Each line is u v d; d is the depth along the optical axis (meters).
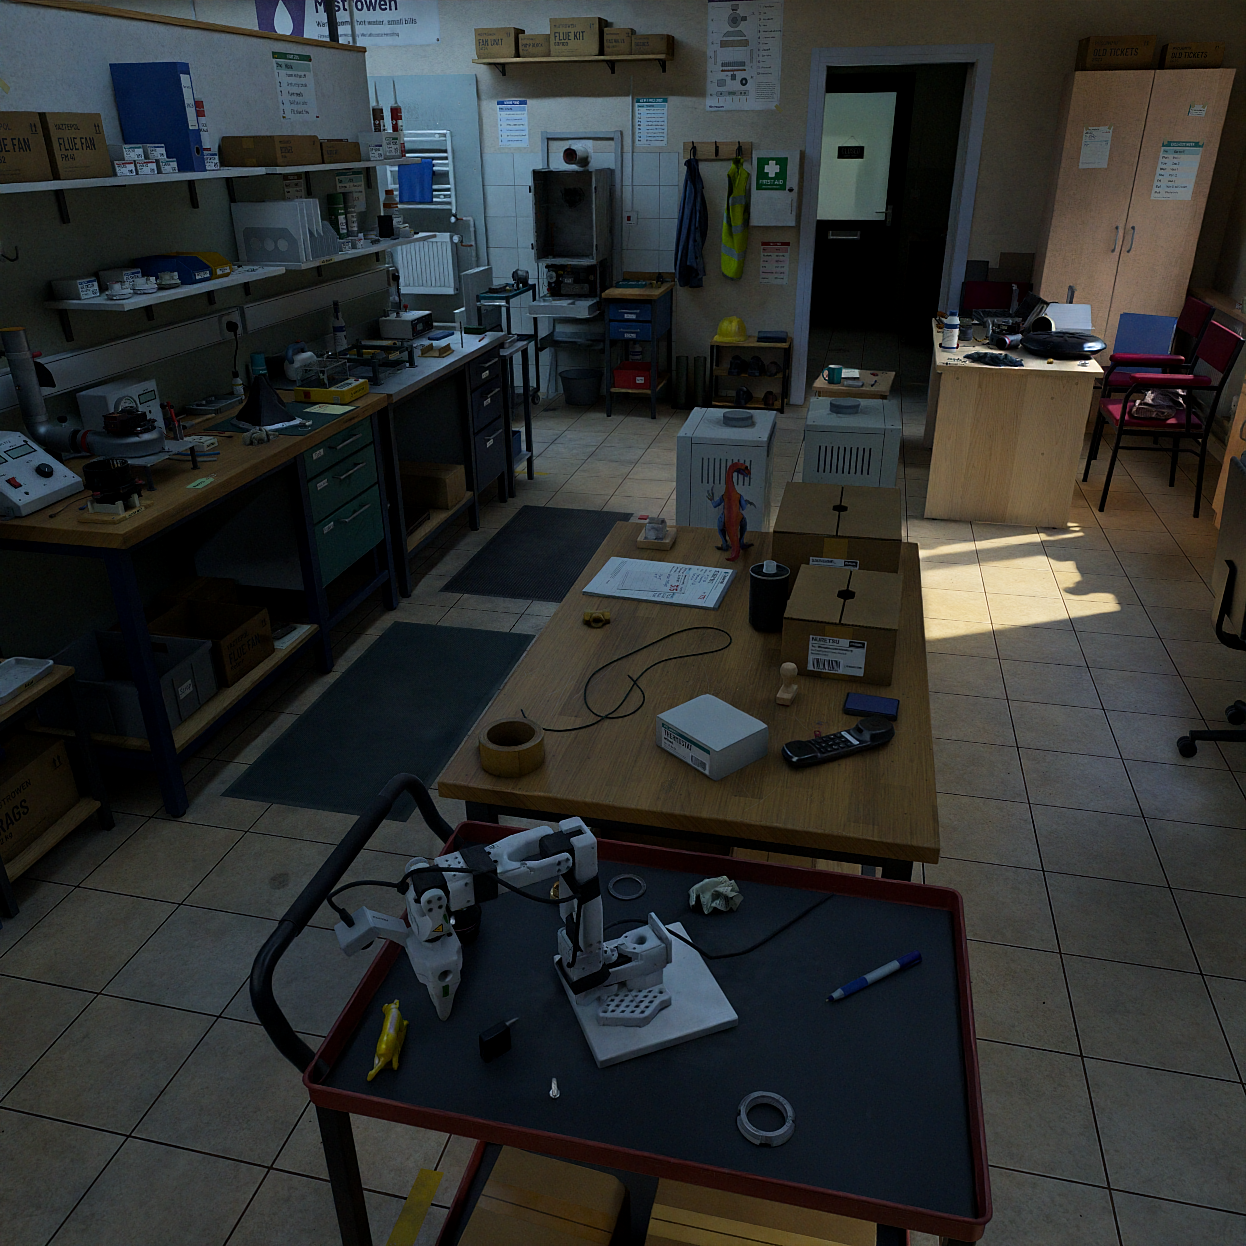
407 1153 1.916
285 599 3.607
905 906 1.343
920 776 1.581
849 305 9.936
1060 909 2.500
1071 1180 1.857
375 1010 1.191
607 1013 1.144
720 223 6.737
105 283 3.103
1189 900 2.525
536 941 1.291
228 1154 1.917
